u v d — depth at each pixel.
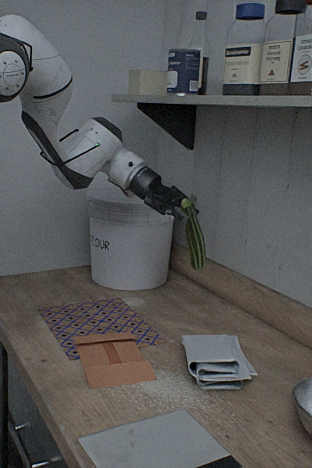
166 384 1.039
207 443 0.866
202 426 0.911
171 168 1.769
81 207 1.744
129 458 0.822
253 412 0.962
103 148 1.161
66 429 0.889
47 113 1.000
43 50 0.915
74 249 1.767
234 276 1.457
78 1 1.587
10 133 1.574
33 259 1.702
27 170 1.625
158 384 1.037
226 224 1.515
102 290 1.535
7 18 0.890
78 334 1.235
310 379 0.959
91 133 1.154
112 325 1.292
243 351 1.194
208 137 1.563
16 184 1.618
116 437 0.868
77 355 1.134
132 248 1.506
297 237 1.267
